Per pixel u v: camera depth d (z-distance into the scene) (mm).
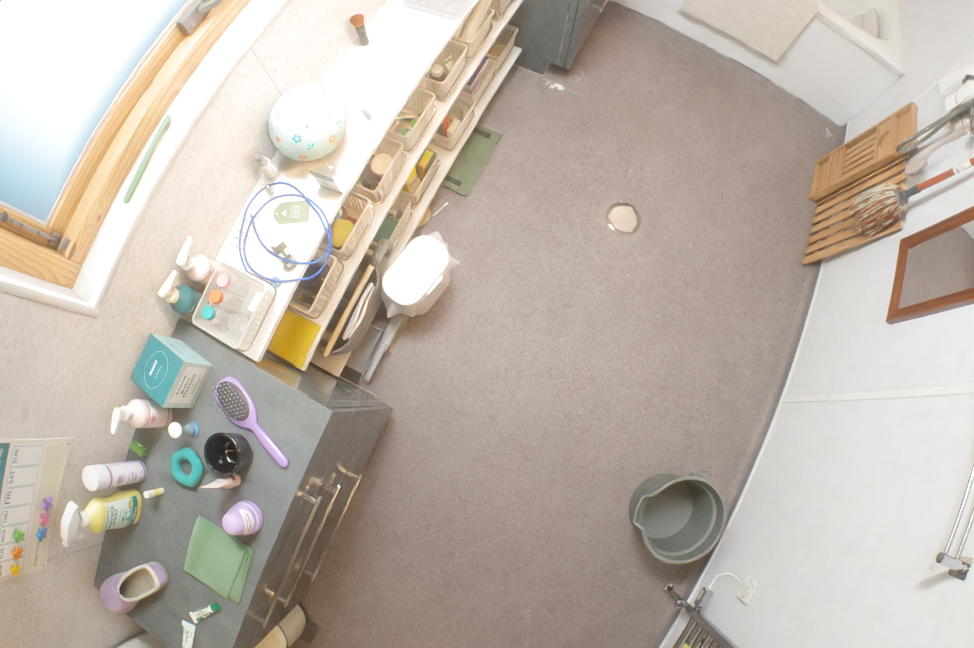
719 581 1532
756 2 1599
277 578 1125
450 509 1762
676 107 1991
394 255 1752
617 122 1976
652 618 1701
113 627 1068
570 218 1917
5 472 581
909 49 1417
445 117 1637
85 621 911
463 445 1795
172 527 970
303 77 1063
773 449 1650
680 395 1825
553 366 1836
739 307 1872
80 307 704
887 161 1421
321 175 1024
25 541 652
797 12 1524
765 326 1862
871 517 980
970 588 553
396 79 1154
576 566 1734
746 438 1800
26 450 635
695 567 1724
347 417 1164
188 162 843
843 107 1869
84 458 830
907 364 1088
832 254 1691
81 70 584
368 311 1599
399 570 1727
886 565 838
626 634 1692
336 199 1108
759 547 1419
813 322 1745
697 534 1612
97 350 791
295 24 916
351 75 1156
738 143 1973
